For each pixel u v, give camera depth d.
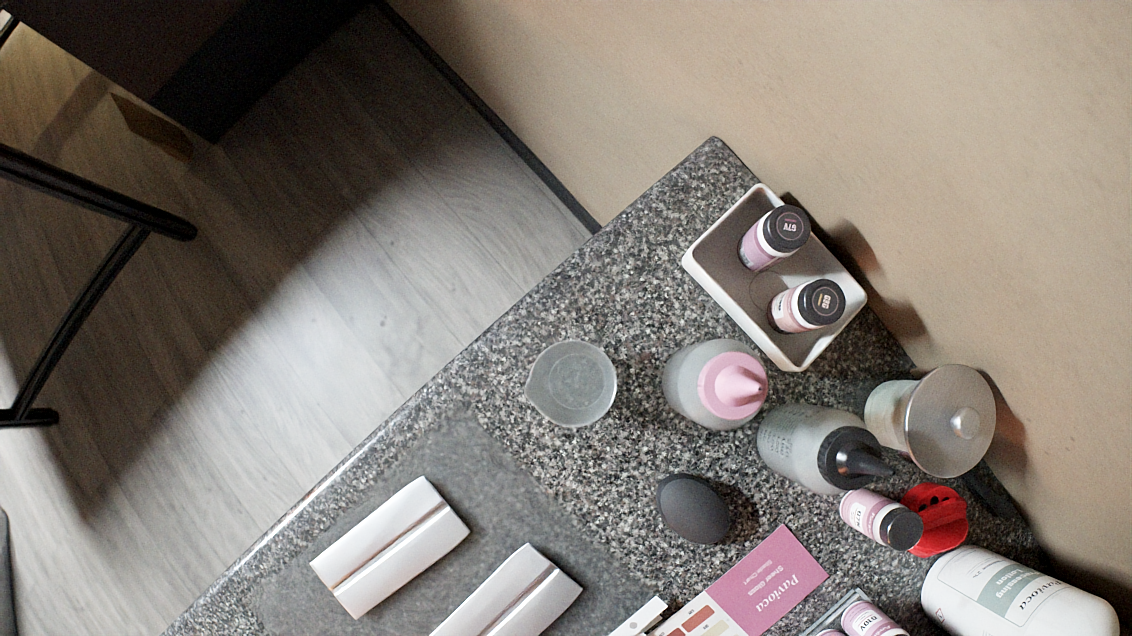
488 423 0.497
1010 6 0.179
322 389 1.408
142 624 1.341
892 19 0.245
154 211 1.256
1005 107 0.222
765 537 0.487
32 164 0.794
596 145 0.873
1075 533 0.398
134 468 1.387
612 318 0.504
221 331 1.421
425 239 1.439
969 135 0.257
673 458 0.494
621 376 0.500
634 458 0.494
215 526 1.375
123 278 1.436
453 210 1.445
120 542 1.365
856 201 0.403
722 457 0.494
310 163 1.459
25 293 1.435
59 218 1.456
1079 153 0.197
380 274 1.432
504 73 0.989
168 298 1.430
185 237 1.406
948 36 0.222
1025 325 0.316
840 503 0.489
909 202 0.347
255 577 0.482
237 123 1.473
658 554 0.487
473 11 0.836
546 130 1.066
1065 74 0.177
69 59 1.513
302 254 1.438
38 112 1.496
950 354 0.430
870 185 0.373
